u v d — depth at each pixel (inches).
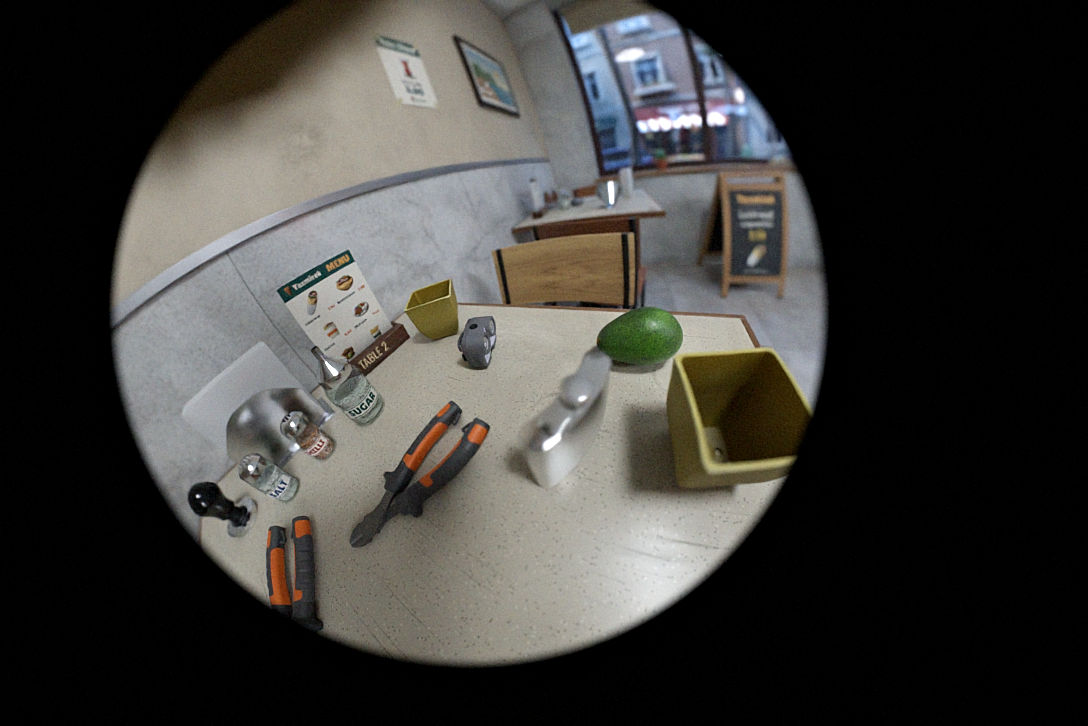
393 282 22.98
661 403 6.71
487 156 35.95
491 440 8.36
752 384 3.78
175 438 7.25
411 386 12.87
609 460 5.97
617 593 2.65
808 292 23.93
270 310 13.71
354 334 15.32
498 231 39.78
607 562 3.45
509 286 26.46
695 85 30.73
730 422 4.33
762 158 28.99
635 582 2.69
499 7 34.33
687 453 3.42
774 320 26.56
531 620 2.74
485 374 11.82
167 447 6.61
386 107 19.33
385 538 5.67
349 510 6.83
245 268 12.00
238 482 8.60
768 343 24.45
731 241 34.75
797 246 29.17
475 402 10.39
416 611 3.38
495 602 3.39
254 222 11.90
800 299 24.67
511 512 5.70
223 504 5.51
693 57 25.36
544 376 10.30
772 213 25.71
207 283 9.89
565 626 2.37
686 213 50.44
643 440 5.97
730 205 32.41
